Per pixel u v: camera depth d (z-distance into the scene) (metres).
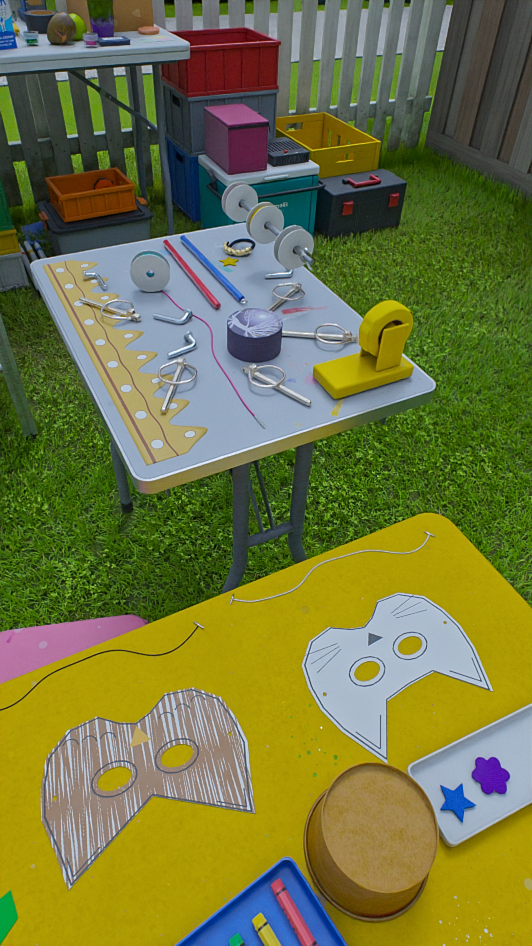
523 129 2.769
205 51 2.211
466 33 2.898
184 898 0.511
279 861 0.517
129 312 0.919
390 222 2.653
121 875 0.521
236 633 0.689
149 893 0.512
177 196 2.724
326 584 0.740
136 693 0.636
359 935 0.497
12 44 1.767
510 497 1.536
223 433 0.750
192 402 0.791
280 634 0.690
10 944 0.485
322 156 2.534
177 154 2.684
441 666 0.668
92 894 0.510
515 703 0.641
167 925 0.497
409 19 2.849
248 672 0.656
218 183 2.291
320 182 2.403
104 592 1.301
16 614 1.244
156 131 2.198
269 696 0.638
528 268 2.452
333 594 0.731
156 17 2.379
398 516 1.478
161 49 1.870
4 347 1.428
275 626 0.697
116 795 0.565
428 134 3.298
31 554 1.368
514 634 0.700
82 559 1.363
